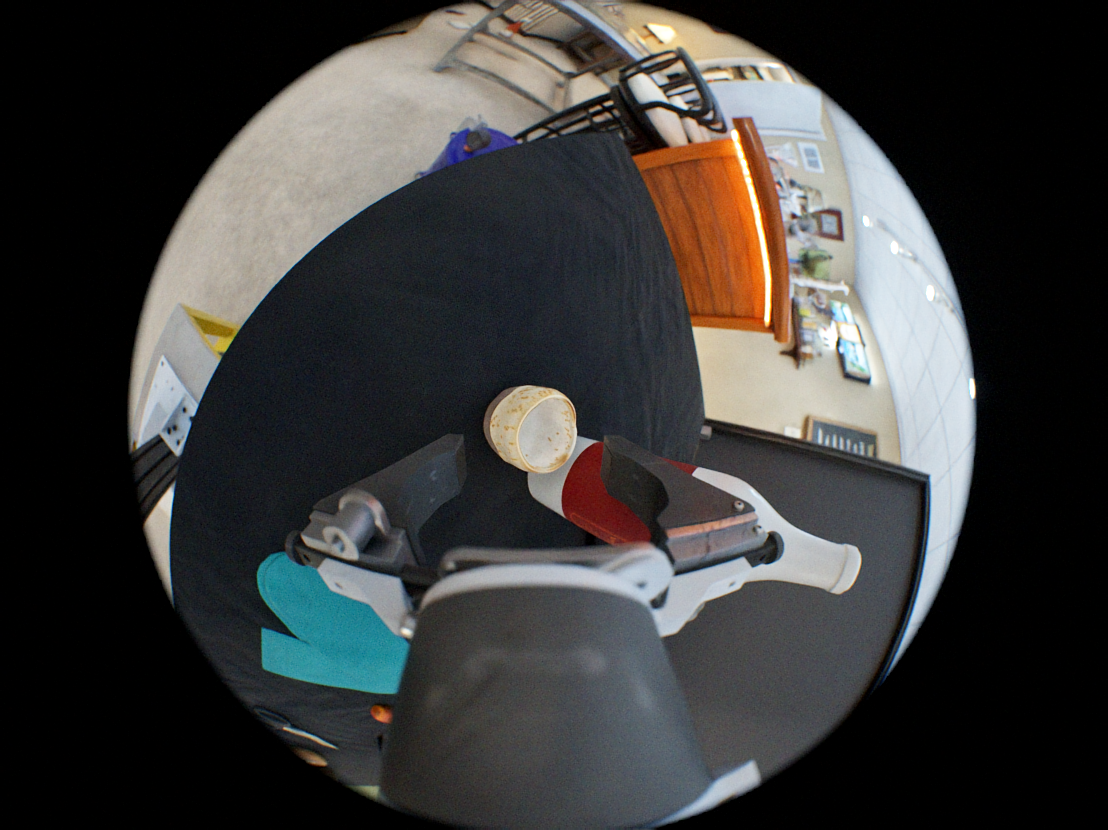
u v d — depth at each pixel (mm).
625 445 134
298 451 107
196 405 135
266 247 357
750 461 582
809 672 157
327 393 117
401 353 147
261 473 87
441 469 118
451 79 445
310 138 242
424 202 126
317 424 115
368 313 125
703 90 190
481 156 138
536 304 213
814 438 1074
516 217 178
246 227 253
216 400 60
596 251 252
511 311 198
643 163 484
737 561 62
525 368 219
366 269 116
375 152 481
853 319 1103
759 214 419
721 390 1670
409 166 605
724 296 721
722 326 809
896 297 507
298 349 99
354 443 134
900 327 541
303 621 94
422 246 137
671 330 420
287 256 434
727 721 189
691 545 67
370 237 111
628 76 259
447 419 178
